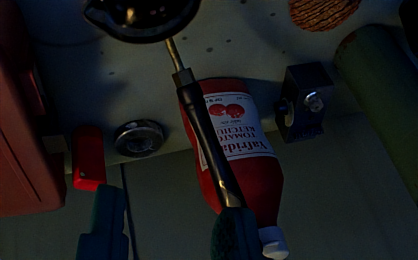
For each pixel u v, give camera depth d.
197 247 0.447
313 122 0.461
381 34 0.394
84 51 0.347
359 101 0.399
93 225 0.122
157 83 0.405
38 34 0.317
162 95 0.421
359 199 0.478
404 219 0.456
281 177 0.354
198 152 0.368
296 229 0.457
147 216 0.473
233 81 0.418
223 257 0.144
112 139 0.460
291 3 0.357
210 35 0.371
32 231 0.459
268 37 0.391
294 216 0.468
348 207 0.472
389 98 0.353
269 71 0.432
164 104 0.434
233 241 0.139
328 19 0.384
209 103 0.391
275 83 0.452
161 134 0.453
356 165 0.511
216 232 0.160
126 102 0.416
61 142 0.322
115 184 0.499
